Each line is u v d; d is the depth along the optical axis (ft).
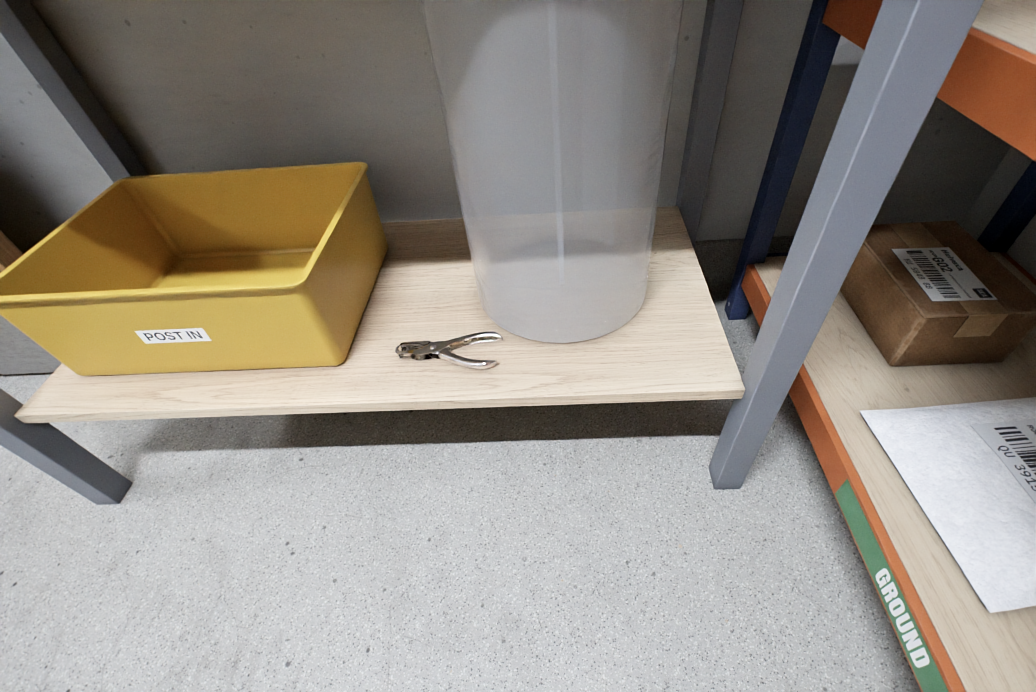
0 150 2.826
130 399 2.120
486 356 2.153
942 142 2.751
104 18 2.345
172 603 2.212
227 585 2.251
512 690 1.897
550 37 2.389
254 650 2.056
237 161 2.864
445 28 2.364
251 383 2.137
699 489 2.419
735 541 2.232
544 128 2.711
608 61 2.464
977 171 2.874
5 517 2.576
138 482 2.670
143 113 2.668
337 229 2.124
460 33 2.379
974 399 2.129
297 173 2.494
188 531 2.450
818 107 2.618
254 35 2.392
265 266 2.736
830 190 1.275
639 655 1.948
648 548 2.237
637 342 2.149
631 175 2.909
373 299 2.486
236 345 2.059
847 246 1.358
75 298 1.836
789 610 2.023
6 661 2.092
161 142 2.785
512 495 2.465
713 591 2.093
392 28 2.366
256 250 2.828
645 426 2.697
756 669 1.890
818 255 1.381
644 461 2.547
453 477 2.559
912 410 2.073
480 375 2.078
